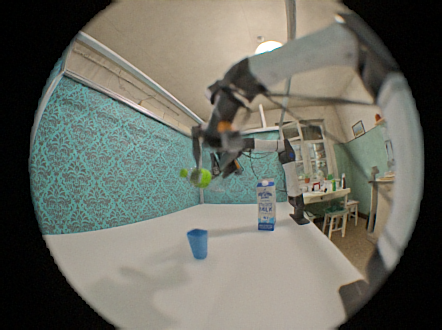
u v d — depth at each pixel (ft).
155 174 2.536
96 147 1.155
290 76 0.464
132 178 1.899
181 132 3.640
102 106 1.167
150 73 3.524
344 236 2.930
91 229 0.799
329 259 0.535
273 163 3.740
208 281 0.617
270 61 0.410
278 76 0.481
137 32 1.366
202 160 4.678
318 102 5.924
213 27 2.057
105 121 1.293
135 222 1.739
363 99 2.634
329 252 0.625
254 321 0.212
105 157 1.339
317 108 6.371
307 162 7.074
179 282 0.561
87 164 0.977
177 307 0.300
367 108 2.568
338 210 3.506
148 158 2.372
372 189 2.100
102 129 1.251
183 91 5.321
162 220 2.160
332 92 4.529
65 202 0.469
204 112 7.721
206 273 0.722
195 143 0.901
